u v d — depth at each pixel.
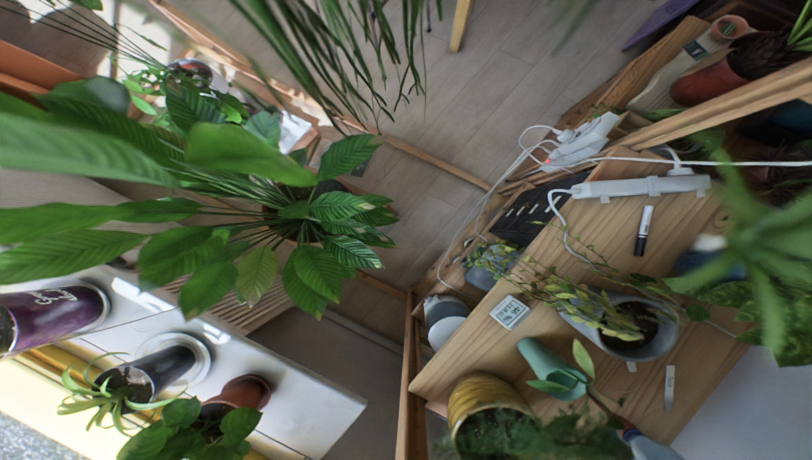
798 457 0.473
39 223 0.258
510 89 1.530
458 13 1.273
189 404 0.498
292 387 0.664
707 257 0.470
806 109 0.699
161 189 1.521
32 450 1.465
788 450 0.487
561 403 0.522
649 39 1.536
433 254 1.491
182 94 0.340
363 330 1.426
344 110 1.533
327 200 0.404
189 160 0.167
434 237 1.495
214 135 0.202
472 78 1.535
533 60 1.537
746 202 0.092
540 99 1.526
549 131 1.453
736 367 0.622
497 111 1.525
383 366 1.204
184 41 0.169
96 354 0.672
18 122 0.147
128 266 0.847
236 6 0.223
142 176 0.231
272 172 0.213
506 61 1.538
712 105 0.380
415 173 1.513
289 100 1.538
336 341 1.219
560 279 0.487
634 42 1.455
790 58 0.561
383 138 0.401
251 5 0.165
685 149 0.688
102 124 0.280
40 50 1.565
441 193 1.506
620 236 0.535
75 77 1.501
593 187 0.486
